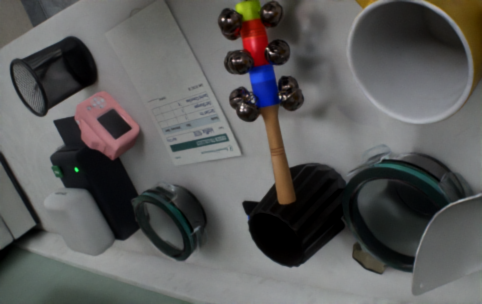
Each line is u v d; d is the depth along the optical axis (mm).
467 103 425
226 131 643
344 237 611
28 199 1308
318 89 522
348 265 632
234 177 687
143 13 625
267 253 550
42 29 815
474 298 527
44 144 1047
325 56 496
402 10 382
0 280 1210
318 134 554
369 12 324
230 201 721
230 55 467
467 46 291
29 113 1019
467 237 421
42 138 1038
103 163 833
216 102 629
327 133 545
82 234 813
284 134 586
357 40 346
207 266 862
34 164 1146
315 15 479
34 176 1187
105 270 997
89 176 817
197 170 734
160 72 669
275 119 491
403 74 380
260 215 553
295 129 572
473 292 524
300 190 521
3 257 1351
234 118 627
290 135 581
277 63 464
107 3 670
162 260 943
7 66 978
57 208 821
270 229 567
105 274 998
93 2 688
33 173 1181
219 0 544
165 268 911
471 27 298
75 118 773
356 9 448
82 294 981
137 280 911
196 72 625
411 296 588
